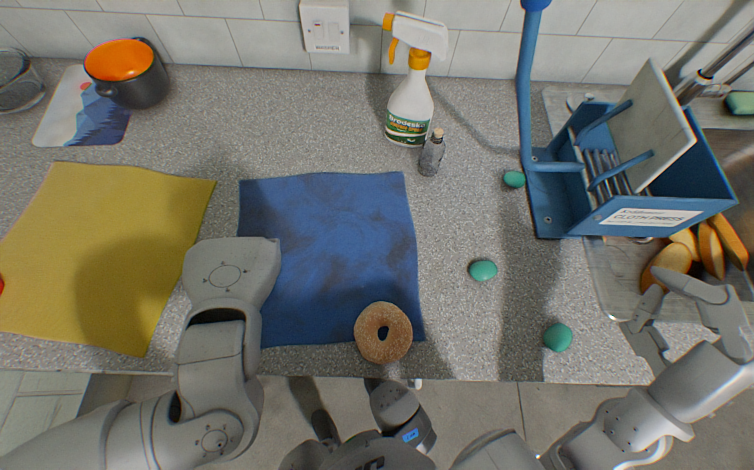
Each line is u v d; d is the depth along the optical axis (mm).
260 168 591
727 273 720
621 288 515
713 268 674
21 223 527
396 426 601
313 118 645
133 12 599
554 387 1289
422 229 550
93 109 631
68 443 215
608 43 631
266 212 552
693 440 1228
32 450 213
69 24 623
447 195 580
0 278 484
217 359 224
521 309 498
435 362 461
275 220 546
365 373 452
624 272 712
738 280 714
